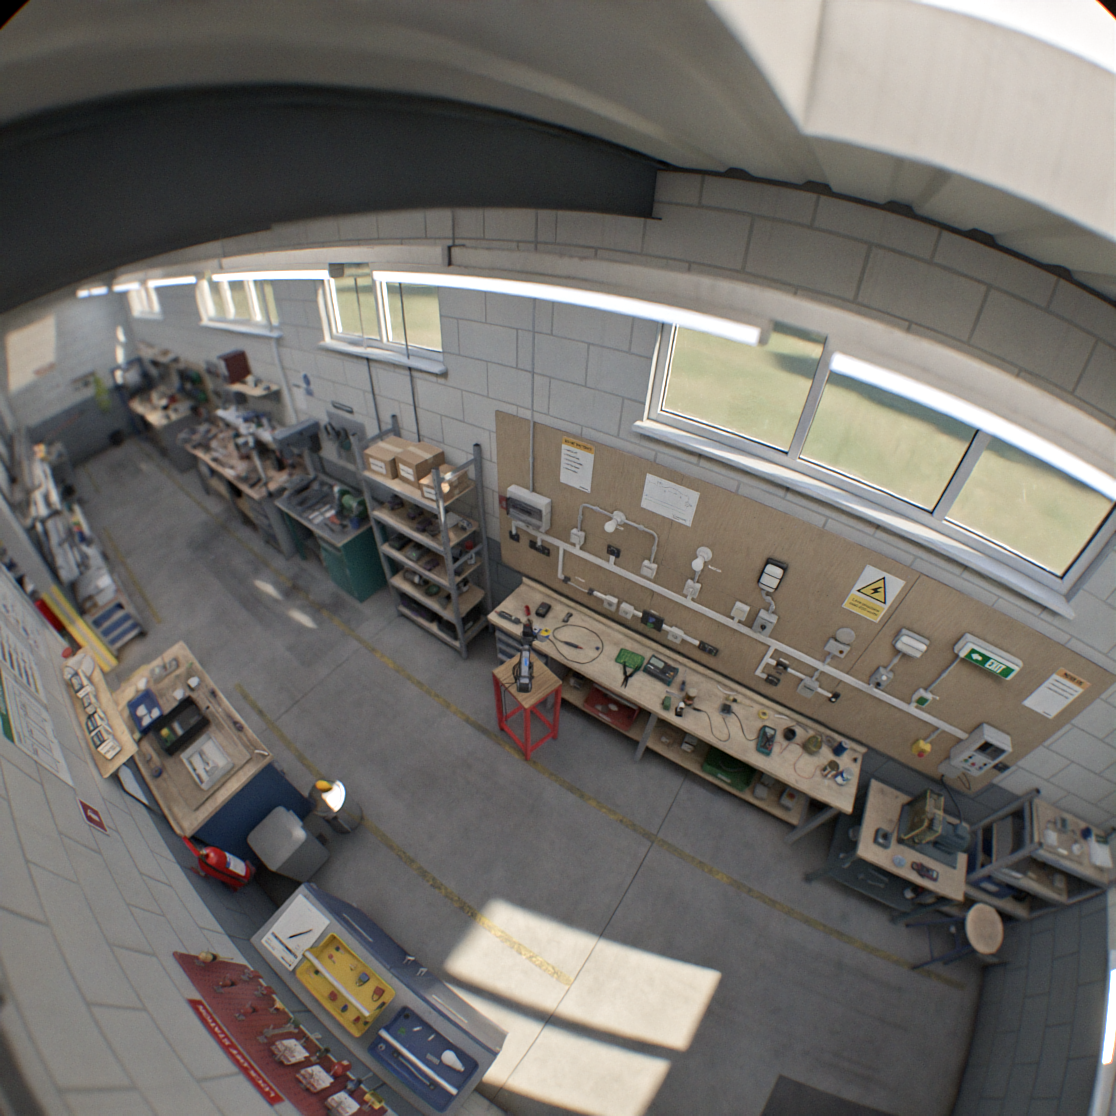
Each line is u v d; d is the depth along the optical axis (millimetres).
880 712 2248
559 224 1803
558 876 2706
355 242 2472
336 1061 1134
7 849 593
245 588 4408
